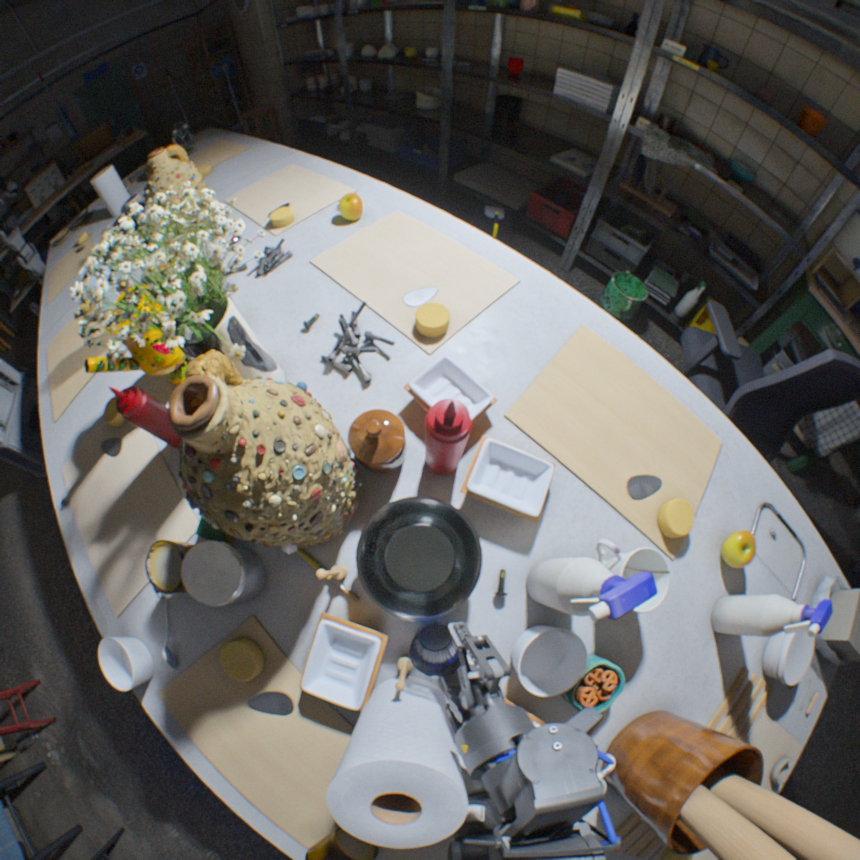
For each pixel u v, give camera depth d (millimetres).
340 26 1253
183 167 645
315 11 1245
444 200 2070
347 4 1357
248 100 3166
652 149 937
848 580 891
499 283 687
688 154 852
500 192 1778
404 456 498
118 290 226
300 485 311
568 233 1647
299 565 457
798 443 1335
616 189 1269
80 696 720
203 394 260
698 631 390
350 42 1723
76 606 950
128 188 1105
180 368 570
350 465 437
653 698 349
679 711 327
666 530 453
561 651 397
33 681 626
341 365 588
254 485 285
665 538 462
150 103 2723
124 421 545
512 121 1529
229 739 318
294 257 735
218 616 414
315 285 691
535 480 488
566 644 398
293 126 2474
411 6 952
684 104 868
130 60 1850
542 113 1475
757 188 874
